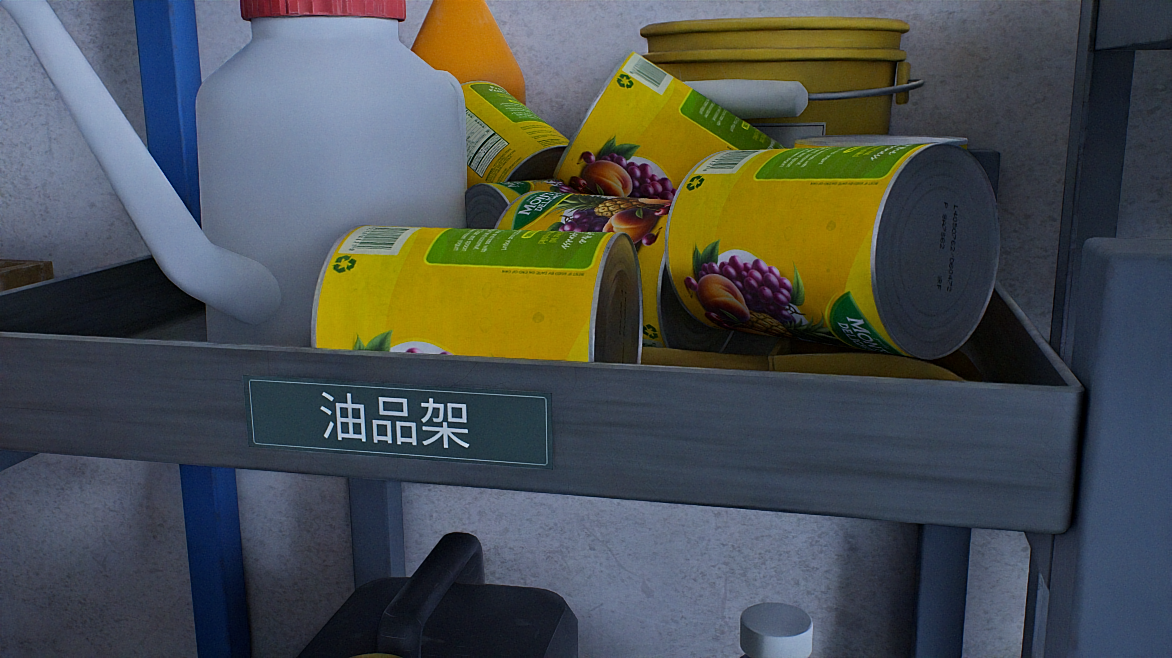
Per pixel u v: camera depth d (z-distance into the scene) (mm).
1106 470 305
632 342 401
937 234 370
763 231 386
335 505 952
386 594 750
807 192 376
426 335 357
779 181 389
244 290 452
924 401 315
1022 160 760
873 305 355
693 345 483
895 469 321
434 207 492
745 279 396
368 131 464
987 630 841
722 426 331
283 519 967
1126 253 293
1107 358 299
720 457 333
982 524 319
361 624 708
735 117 532
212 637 961
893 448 320
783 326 400
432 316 357
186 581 1007
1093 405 304
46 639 1061
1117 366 298
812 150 399
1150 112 735
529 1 814
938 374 382
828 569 860
